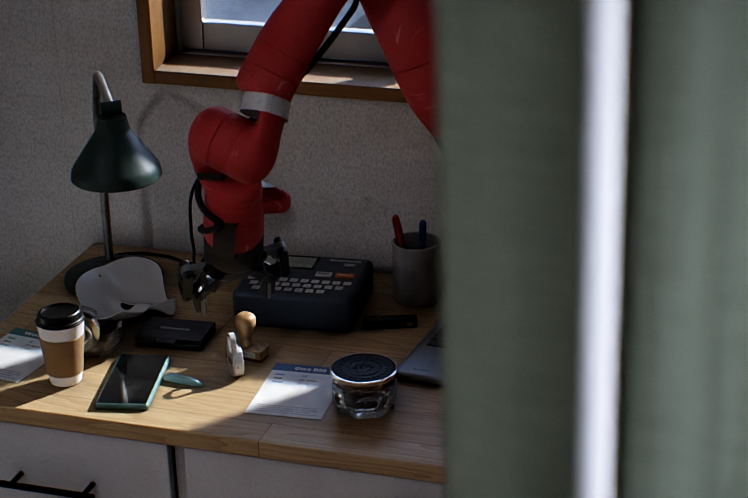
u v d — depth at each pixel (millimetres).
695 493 446
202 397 2493
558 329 508
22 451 2516
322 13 2131
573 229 494
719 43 405
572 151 485
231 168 2128
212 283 2350
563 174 489
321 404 2463
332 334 2660
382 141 2781
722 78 407
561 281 502
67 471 2504
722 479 443
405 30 2199
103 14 2847
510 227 505
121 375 2538
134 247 2976
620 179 482
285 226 2891
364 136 2787
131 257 2798
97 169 2528
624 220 486
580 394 512
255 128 2121
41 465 2515
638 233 428
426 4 2213
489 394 530
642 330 436
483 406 534
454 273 526
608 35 385
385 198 2817
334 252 2881
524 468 531
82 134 2943
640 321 436
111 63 2876
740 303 425
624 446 512
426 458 2324
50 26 2885
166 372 2564
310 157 2830
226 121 2131
